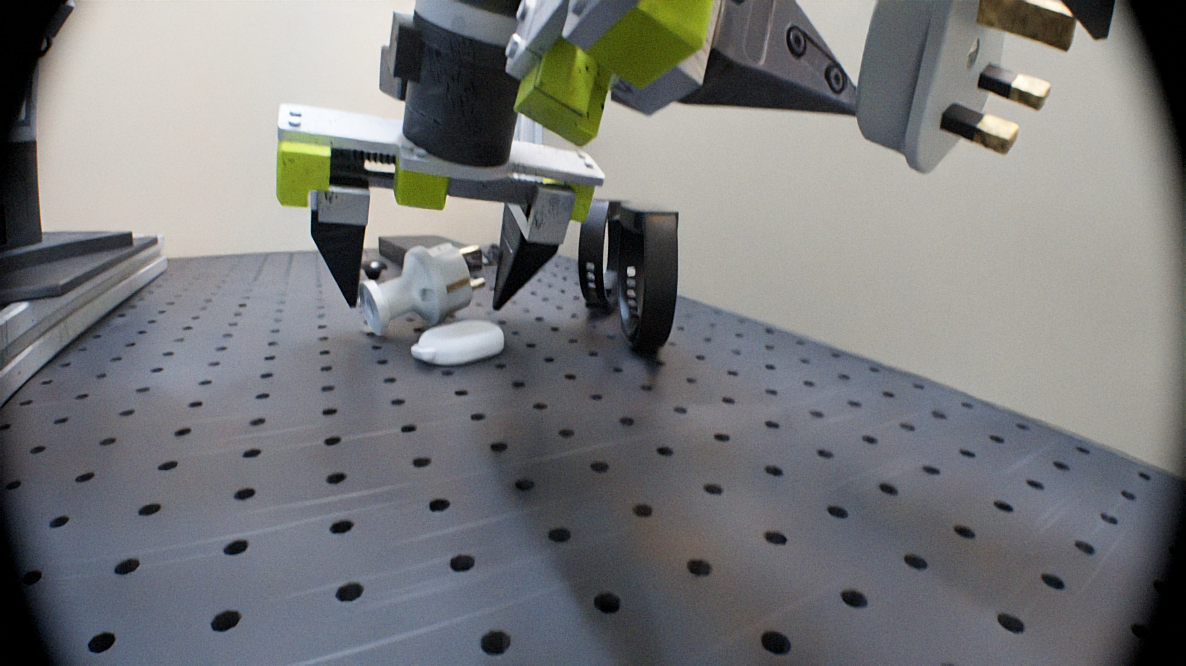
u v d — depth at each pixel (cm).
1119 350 18.6
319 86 57.2
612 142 52.5
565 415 20.9
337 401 21.2
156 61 49.0
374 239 63.5
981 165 23.1
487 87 22.9
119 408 19.2
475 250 33.5
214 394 21.1
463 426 19.7
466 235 68.7
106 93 47.3
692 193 42.2
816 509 15.4
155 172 51.2
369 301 29.3
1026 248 21.7
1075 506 15.3
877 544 13.8
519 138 66.8
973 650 10.3
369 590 11.6
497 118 24.1
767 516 15.0
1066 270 20.3
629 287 32.7
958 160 24.1
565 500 15.4
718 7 12.8
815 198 31.9
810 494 16.2
